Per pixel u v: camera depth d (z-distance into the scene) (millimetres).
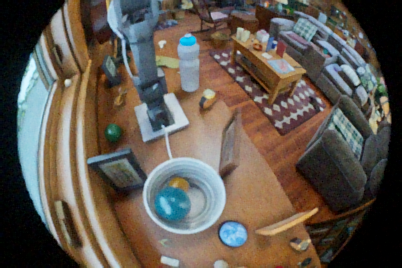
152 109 491
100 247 193
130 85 684
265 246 342
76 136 338
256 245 347
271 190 443
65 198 219
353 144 966
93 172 356
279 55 1670
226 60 2305
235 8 4102
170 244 352
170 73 723
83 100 412
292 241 310
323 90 1920
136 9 228
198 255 336
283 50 1564
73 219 196
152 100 472
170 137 542
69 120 335
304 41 2040
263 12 2579
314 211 282
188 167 404
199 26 3099
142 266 302
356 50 4588
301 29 2061
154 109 485
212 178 380
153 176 359
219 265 277
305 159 1207
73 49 388
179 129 552
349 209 807
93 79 603
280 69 1506
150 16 254
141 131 531
